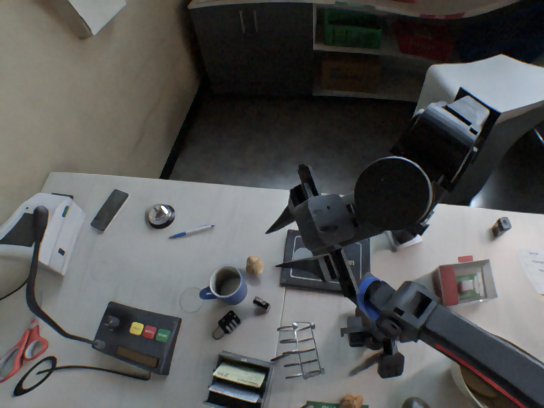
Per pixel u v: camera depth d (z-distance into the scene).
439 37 1.962
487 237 0.767
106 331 0.686
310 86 2.265
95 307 0.763
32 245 0.711
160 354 0.651
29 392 0.663
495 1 1.491
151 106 1.842
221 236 0.848
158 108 1.926
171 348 0.677
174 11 1.875
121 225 0.896
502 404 0.569
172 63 2.020
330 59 2.140
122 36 1.396
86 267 0.830
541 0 1.855
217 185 0.944
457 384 0.531
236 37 1.997
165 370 0.643
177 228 0.874
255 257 0.778
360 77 2.188
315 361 0.660
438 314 0.379
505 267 0.711
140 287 0.788
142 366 0.626
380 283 0.500
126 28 1.408
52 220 0.754
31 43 0.961
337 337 0.684
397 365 0.490
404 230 0.694
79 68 1.142
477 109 0.366
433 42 1.766
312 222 0.258
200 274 0.794
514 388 0.295
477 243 0.763
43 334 0.725
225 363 0.656
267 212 0.876
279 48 2.027
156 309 0.753
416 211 0.229
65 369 0.673
